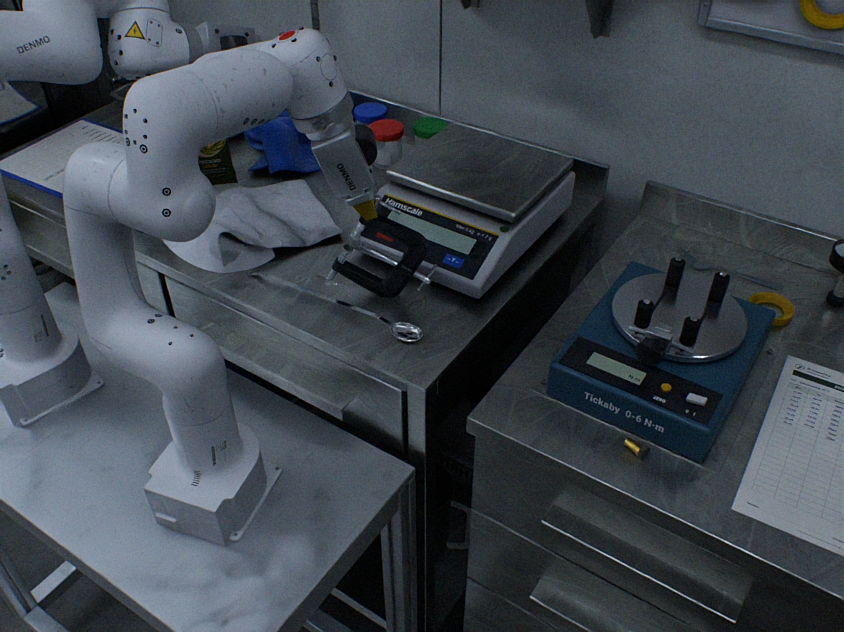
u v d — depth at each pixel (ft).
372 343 3.565
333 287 3.874
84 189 2.664
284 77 2.778
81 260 2.866
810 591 2.741
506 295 3.814
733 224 4.172
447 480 5.094
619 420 3.208
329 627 5.197
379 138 4.575
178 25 3.393
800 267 4.067
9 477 3.610
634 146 4.372
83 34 3.126
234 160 4.822
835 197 3.905
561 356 3.289
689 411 3.045
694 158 4.211
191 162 2.539
